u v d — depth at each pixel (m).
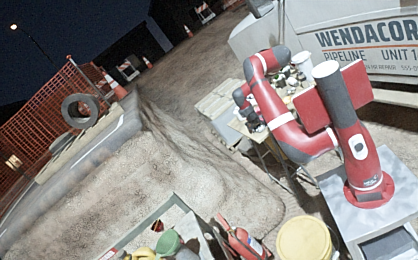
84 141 2.205
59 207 1.578
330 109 0.668
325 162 1.931
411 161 1.420
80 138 2.229
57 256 1.626
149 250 0.924
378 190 0.760
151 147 1.681
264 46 2.541
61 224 1.588
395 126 1.727
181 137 2.890
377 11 1.182
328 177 1.028
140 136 1.668
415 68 1.210
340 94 0.620
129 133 1.617
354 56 1.584
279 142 0.859
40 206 1.506
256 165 2.479
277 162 2.103
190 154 2.334
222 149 3.209
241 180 2.088
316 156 0.802
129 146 1.652
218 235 1.321
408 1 0.969
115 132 1.624
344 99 0.628
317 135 0.775
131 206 1.704
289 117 0.842
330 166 1.864
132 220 1.725
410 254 0.911
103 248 1.719
